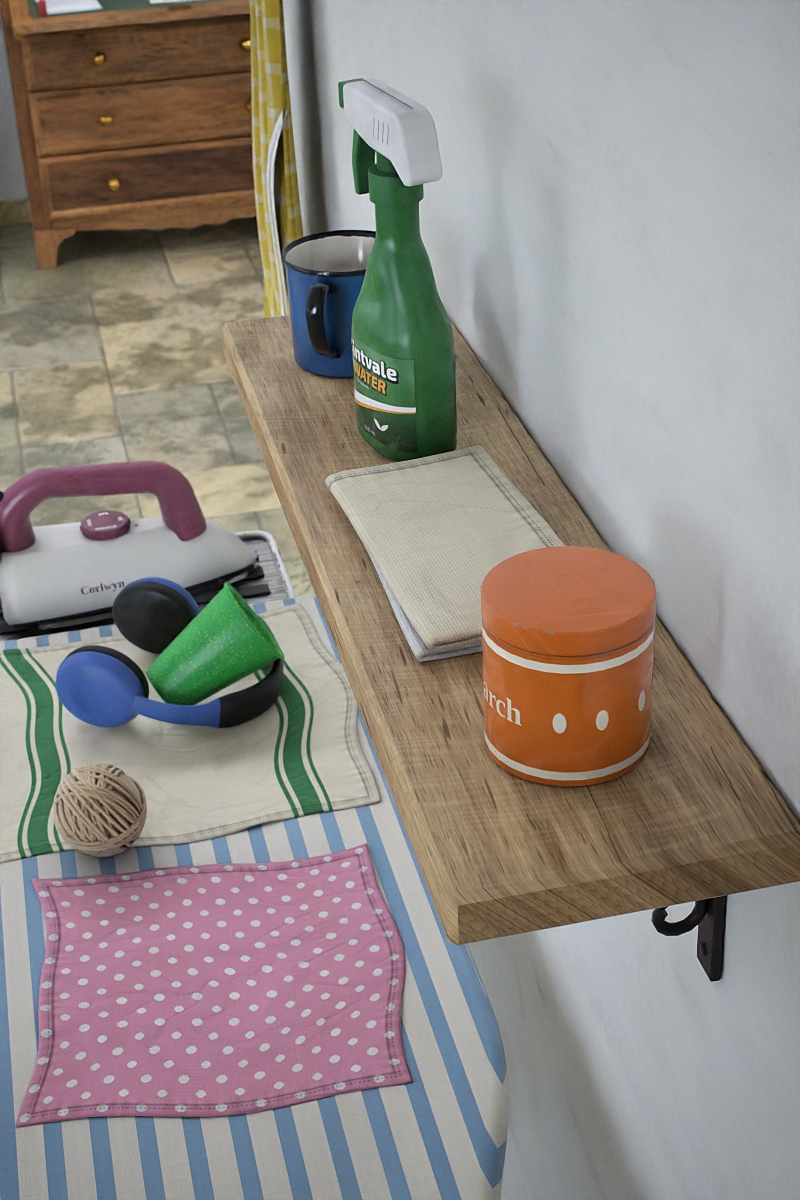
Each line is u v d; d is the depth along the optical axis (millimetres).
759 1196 967
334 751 1558
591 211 999
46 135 5000
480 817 834
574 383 1080
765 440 804
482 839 820
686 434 903
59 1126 1201
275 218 1827
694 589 925
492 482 1082
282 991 1303
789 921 863
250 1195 1145
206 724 1569
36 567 1763
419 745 885
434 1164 1161
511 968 1511
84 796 1403
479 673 939
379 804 1492
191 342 4681
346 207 1738
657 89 871
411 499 1071
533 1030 1462
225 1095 1218
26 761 1563
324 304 1244
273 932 1359
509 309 1201
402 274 1102
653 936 1090
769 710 848
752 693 866
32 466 4086
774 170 751
